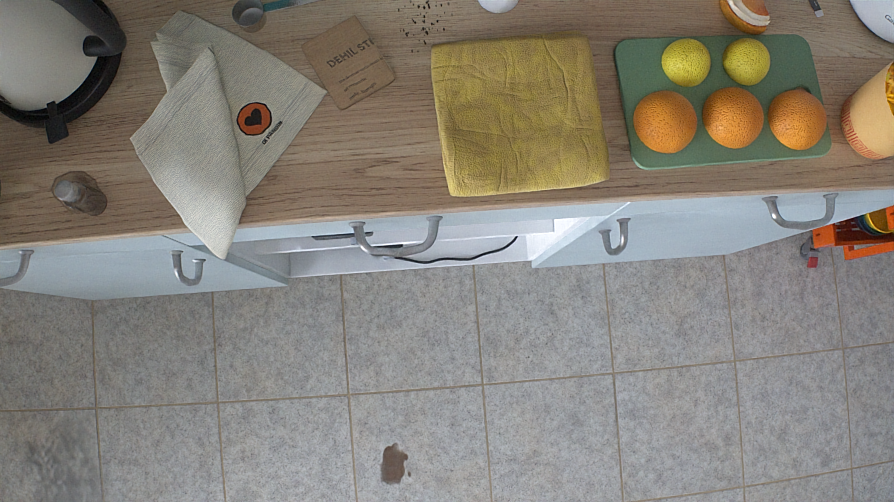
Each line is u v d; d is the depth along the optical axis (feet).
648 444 5.088
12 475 4.913
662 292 5.222
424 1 2.325
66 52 1.999
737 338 5.198
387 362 5.105
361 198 2.240
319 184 2.241
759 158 2.269
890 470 5.110
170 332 5.082
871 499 5.079
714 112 2.217
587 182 2.220
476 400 5.092
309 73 2.284
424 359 5.115
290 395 5.057
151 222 2.212
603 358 5.152
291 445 5.015
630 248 4.080
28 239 2.193
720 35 2.345
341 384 5.077
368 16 2.313
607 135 2.288
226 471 4.978
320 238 3.673
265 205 2.229
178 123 2.210
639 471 5.063
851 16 2.377
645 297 5.213
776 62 2.313
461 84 2.245
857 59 2.357
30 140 2.232
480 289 5.185
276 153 2.242
